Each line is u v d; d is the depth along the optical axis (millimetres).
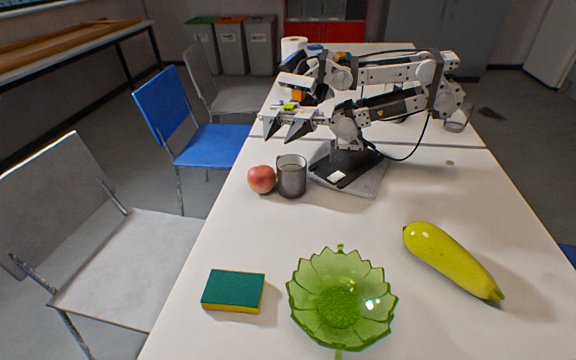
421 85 653
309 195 788
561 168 1998
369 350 481
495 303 534
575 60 2769
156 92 1372
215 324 525
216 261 632
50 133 2608
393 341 490
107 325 1268
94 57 3044
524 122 2515
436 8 2839
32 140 2465
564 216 1655
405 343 487
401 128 1055
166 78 1460
